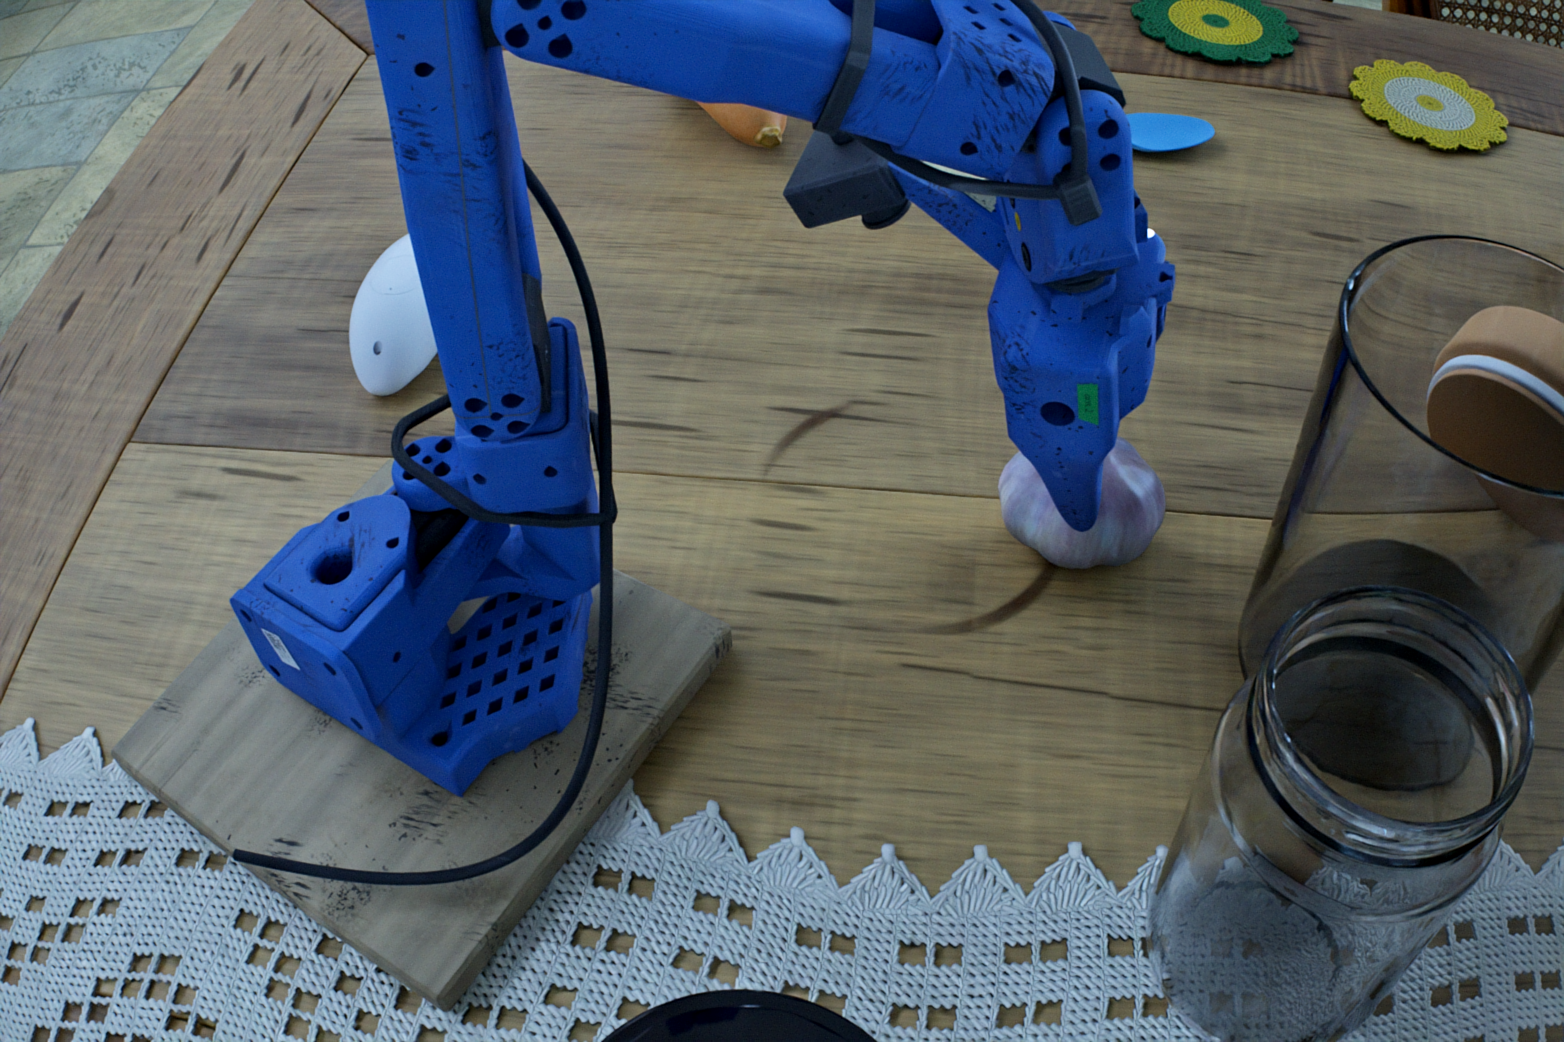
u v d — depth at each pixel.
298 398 0.570
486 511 0.400
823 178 0.408
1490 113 0.699
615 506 0.417
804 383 0.566
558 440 0.383
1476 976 0.388
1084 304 0.390
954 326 0.586
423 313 0.559
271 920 0.414
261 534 0.520
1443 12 2.368
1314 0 0.786
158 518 0.528
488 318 0.341
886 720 0.460
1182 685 0.465
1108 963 0.399
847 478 0.531
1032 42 0.324
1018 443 0.408
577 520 0.409
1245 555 0.501
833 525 0.516
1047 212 0.348
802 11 0.306
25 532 0.525
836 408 0.554
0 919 0.408
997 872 0.420
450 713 0.427
